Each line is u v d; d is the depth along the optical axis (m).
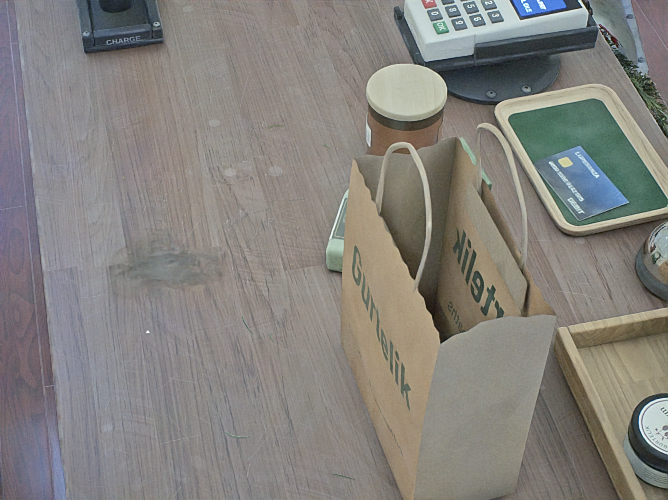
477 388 0.856
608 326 1.043
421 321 0.818
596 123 1.250
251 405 1.022
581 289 1.109
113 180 1.201
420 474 0.904
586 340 1.049
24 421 2.123
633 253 1.139
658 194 1.181
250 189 1.193
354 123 1.259
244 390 1.032
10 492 2.028
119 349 1.061
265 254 1.136
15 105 2.679
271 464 0.983
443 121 1.261
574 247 1.144
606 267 1.127
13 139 2.606
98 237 1.150
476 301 0.946
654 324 1.056
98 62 1.323
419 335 0.824
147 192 1.190
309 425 1.009
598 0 2.345
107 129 1.251
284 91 1.292
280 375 1.043
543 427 1.009
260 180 1.202
